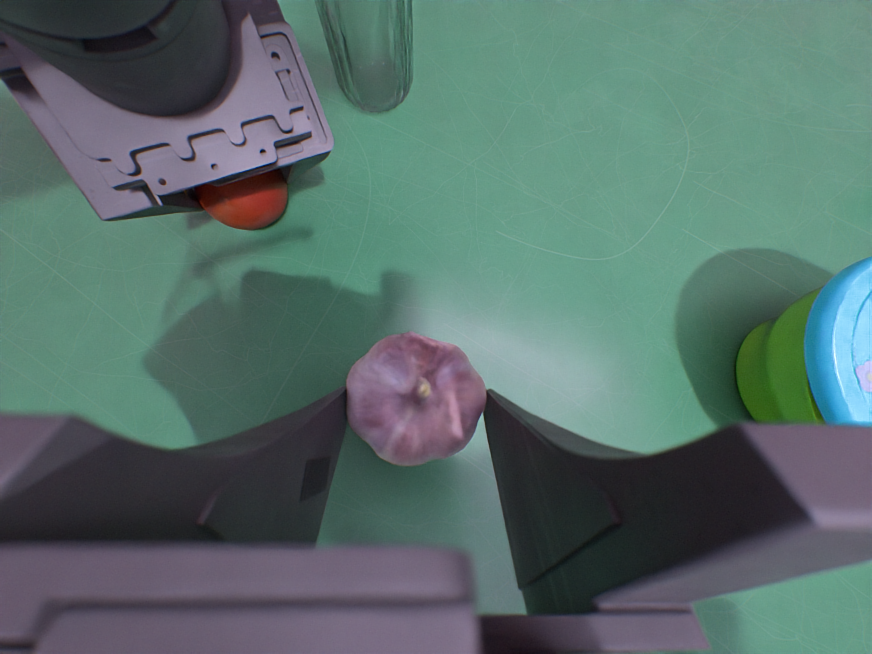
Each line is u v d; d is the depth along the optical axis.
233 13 0.119
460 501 0.220
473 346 0.241
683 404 0.236
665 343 0.244
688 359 0.242
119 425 0.226
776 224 0.265
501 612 0.208
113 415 0.227
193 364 0.235
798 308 0.198
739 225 0.265
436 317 0.245
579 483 0.066
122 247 0.251
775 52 0.300
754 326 0.248
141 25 0.074
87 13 0.065
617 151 0.276
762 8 0.310
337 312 0.244
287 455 0.083
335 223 0.259
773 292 0.254
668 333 0.246
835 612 0.211
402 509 0.219
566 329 0.245
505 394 0.235
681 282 0.254
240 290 0.246
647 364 0.241
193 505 0.051
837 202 0.270
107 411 0.227
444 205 0.263
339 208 0.261
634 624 0.061
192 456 0.050
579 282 0.253
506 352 0.241
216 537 0.058
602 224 0.263
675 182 0.271
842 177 0.275
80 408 0.228
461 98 0.284
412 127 0.277
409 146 0.273
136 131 0.119
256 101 0.129
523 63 0.292
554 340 0.243
